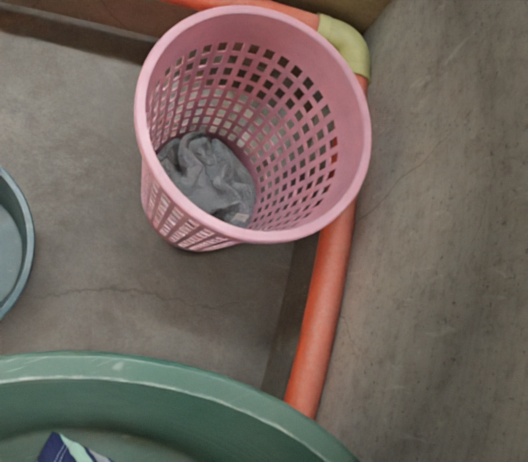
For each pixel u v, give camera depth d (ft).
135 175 3.866
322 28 2.956
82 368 1.080
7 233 3.778
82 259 3.721
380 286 2.199
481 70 1.700
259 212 3.752
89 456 1.505
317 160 2.743
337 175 2.429
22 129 3.997
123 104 4.017
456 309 1.552
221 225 2.165
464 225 1.640
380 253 2.294
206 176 3.535
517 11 1.479
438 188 1.894
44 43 4.186
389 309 2.050
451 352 1.502
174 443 1.467
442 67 2.033
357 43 2.913
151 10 3.808
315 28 2.982
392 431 1.690
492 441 1.134
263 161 3.853
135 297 3.634
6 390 1.133
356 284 2.466
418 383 1.640
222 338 3.527
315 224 2.146
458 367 1.433
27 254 3.137
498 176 1.485
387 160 2.462
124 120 3.982
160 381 1.065
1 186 3.464
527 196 1.303
